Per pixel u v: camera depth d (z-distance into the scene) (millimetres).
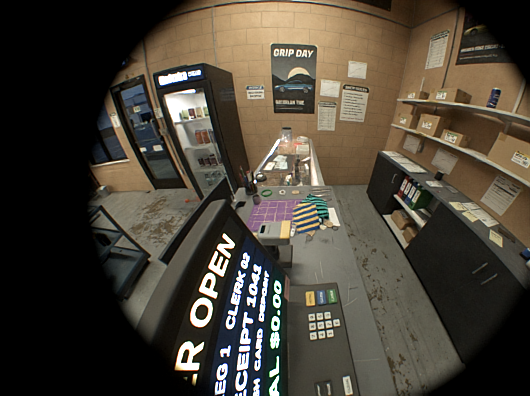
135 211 1560
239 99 1599
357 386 171
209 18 940
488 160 641
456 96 806
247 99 1619
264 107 1719
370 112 1947
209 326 77
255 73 1451
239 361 85
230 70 1368
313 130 2012
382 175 1842
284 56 1388
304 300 329
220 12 932
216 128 1123
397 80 1688
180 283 71
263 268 198
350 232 1715
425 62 1234
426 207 1448
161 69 1108
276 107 1743
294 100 1725
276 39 1256
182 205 1854
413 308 956
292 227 581
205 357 59
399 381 519
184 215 1686
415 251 1219
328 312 305
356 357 238
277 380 116
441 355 601
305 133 2023
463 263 726
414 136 1644
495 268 508
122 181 1816
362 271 1283
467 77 828
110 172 1629
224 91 1167
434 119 1059
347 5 1083
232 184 1503
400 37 1328
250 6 969
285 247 497
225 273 118
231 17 1000
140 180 1918
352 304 353
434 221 1021
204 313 79
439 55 1029
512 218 617
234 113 1437
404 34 1301
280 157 1297
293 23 1171
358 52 1444
